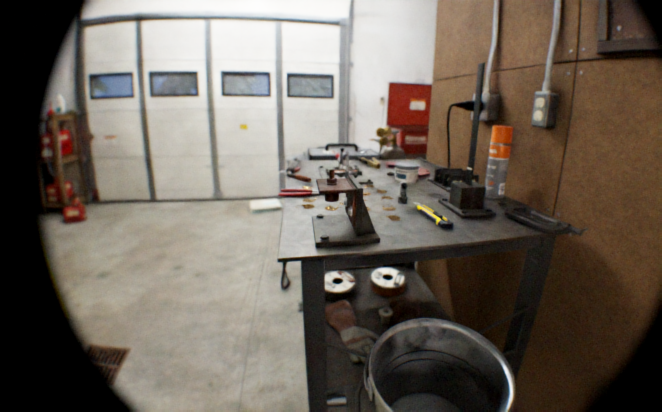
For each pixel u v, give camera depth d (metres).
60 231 2.255
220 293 1.704
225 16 2.896
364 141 3.654
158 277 1.802
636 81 0.566
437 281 1.591
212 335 1.367
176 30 2.848
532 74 0.894
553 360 0.800
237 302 1.636
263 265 2.048
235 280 1.849
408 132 3.165
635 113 0.577
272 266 2.041
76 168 2.947
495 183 0.934
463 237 0.652
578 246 0.742
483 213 0.780
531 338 0.900
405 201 0.866
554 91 0.812
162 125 3.043
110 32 2.678
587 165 0.715
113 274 1.768
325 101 3.382
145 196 3.171
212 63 3.014
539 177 0.885
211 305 1.589
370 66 3.450
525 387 0.905
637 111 0.572
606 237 0.659
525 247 0.724
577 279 0.741
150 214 2.845
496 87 1.076
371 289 1.488
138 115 2.957
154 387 1.024
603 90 0.656
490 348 0.530
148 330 1.338
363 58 3.410
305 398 1.076
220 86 3.091
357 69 3.425
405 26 3.425
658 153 0.526
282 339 1.384
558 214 0.811
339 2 3.198
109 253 2.023
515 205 0.884
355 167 1.249
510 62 0.991
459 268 1.366
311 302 0.617
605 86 0.650
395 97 3.557
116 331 1.286
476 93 0.770
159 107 2.992
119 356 1.136
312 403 0.691
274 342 1.361
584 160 0.724
